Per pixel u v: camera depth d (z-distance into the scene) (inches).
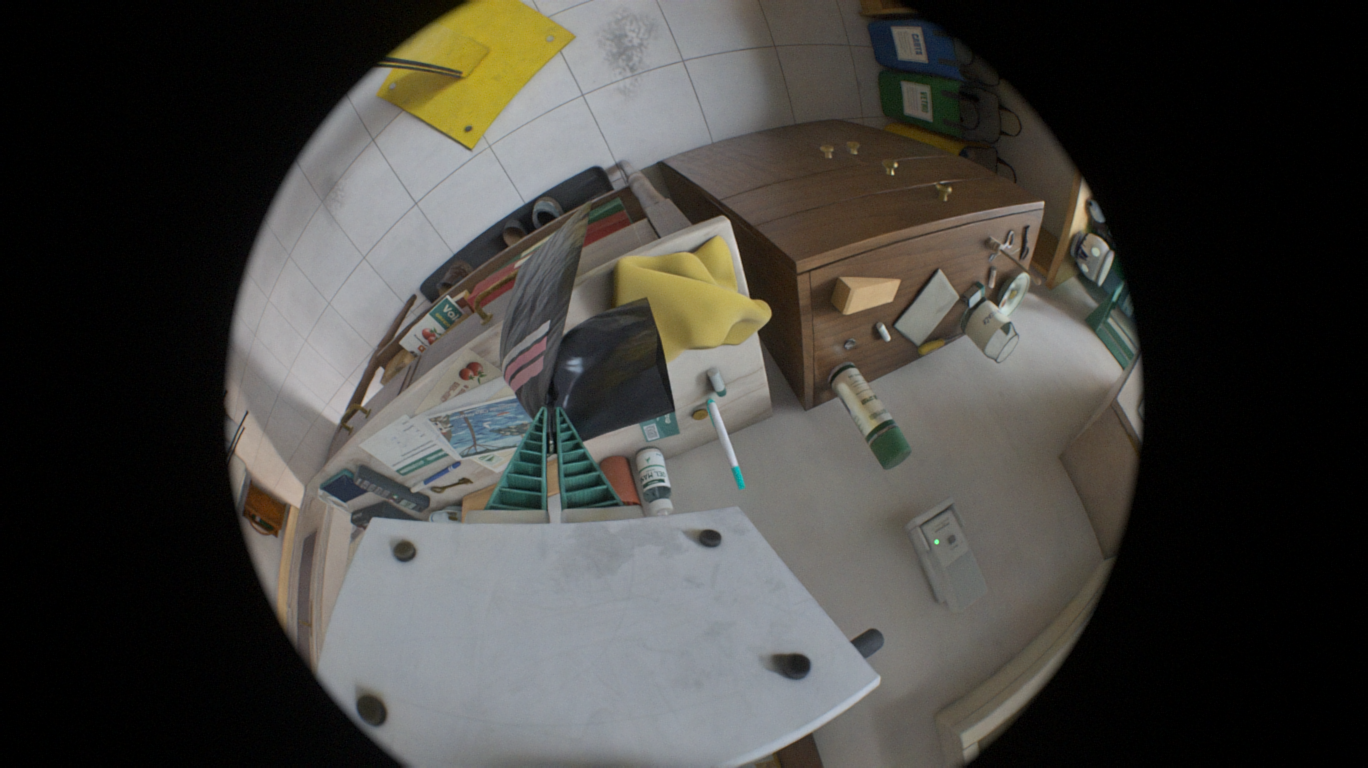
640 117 27.75
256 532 37.73
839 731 9.78
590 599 2.34
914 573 13.49
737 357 16.61
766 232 14.06
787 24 18.89
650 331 8.35
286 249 18.16
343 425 15.71
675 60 22.62
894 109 26.26
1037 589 9.03
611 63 21.58
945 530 12.73
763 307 13.98
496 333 11.91
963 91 18.38
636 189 20.85
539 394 7.56
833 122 26.42
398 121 17.11
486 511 3.45
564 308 8.22
